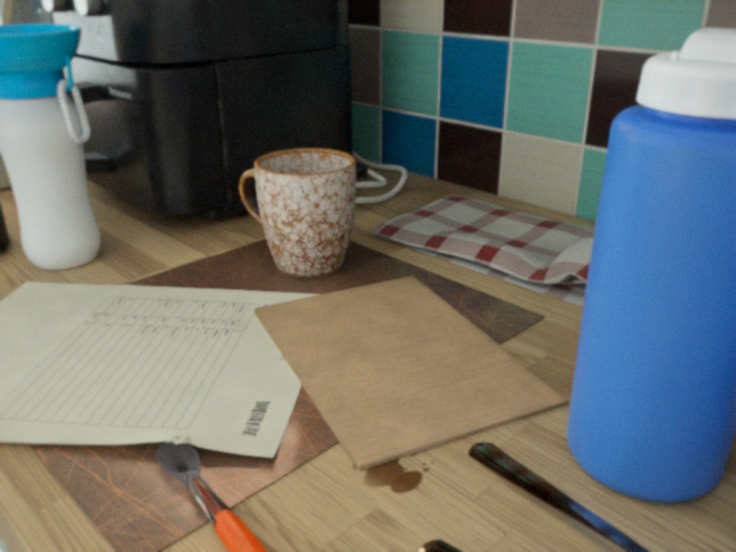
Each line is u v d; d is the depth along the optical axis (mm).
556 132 746
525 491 366
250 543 322
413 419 418
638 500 360
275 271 626
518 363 476
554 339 514
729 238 289
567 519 348
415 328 521
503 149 805
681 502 359
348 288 593
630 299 319
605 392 345
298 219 576
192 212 701
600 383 347
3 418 424
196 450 396
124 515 350
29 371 471
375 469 382
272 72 720
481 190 845
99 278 616
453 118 843
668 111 291
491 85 788
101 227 735
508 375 463
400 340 504
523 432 412
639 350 323
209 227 734
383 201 812
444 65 828
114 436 404
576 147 734
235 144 715
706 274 297
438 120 863
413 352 489
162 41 641
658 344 317
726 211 284
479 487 369
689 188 286
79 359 487
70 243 621
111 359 487
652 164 293
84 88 701
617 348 332
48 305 564
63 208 609
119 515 350
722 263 294
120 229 729
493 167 821
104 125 729
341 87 794
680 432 332
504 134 797
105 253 669
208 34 654
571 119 728
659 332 314
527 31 735
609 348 336
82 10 653
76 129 597
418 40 846
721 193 282
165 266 640
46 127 574
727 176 279
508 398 439
